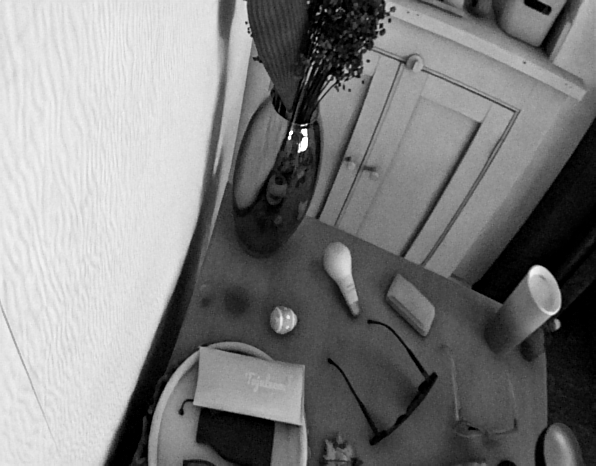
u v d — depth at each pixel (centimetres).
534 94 75.4
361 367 69.2
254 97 135.9
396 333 66.9
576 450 38.3
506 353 59.7
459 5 83.2
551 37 69.2
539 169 83.9
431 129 102.6
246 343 75.5
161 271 65.3
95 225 31.4
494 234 103.8
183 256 87.2
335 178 133.7
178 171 56.6
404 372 66.1
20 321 24.3
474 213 104.2
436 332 67.5
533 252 89.9
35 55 18.7
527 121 79.8
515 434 52.9
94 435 53.9
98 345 41.9
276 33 52.9
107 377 50.3
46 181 22.7
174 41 38.9
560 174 78.8
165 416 70.6
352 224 139.0
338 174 131.7
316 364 72.0
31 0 17.4
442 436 58.3
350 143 122.5
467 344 64.2
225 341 77.3
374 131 115.2
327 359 71.8
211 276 85.9
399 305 71.0
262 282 82.7
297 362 73.1
